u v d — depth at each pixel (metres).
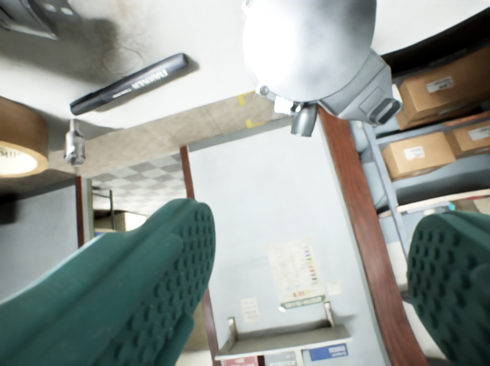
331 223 1.709
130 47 0.214
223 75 0.274
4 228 2.256
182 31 0.210
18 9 0.156
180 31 0.210
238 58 0.254
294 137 1.883
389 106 0.145
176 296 0.056
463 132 1.357
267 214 1.807
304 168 1.821
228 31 0.219
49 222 2.179
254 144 1.936
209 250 0.075
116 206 3.348
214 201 1.908
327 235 1.698
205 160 1.992
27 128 0.253
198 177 1.974
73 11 0.165
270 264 1.732
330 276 1.644
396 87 1.482
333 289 1.613
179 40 0.219
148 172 2.437
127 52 0.219
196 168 1.994
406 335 1.291
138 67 0.239
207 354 4.757
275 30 0.132
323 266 1.664
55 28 0.175
